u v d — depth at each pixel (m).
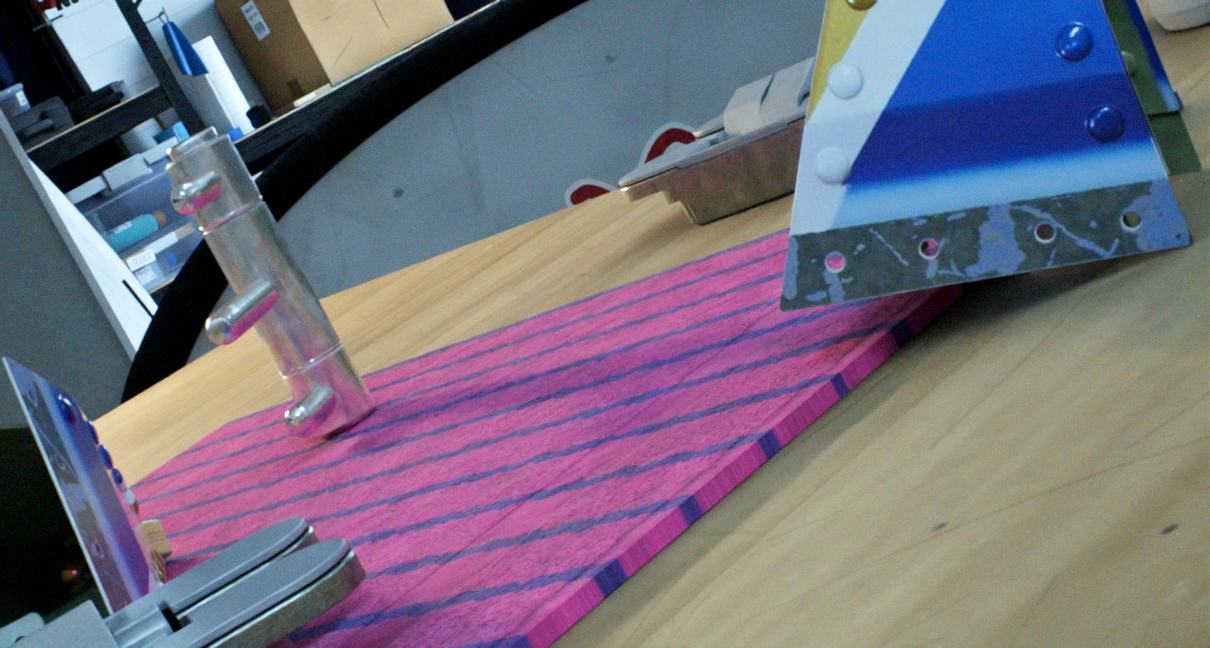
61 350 3.294
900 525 0.348
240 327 0.627
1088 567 0.294
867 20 0.425
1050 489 0.330
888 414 0.411
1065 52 0.413
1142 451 0.325
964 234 0.427
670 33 2.711
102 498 0.522
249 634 0.387
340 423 0.672
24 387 0.509
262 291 0.654
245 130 5.198
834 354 0.456
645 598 0.379
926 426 0.392
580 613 0.386
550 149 2.612
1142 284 0.408
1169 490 0.306
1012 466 0.348
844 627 0.318
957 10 0.420
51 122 4.831
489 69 2.592
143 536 0.566
